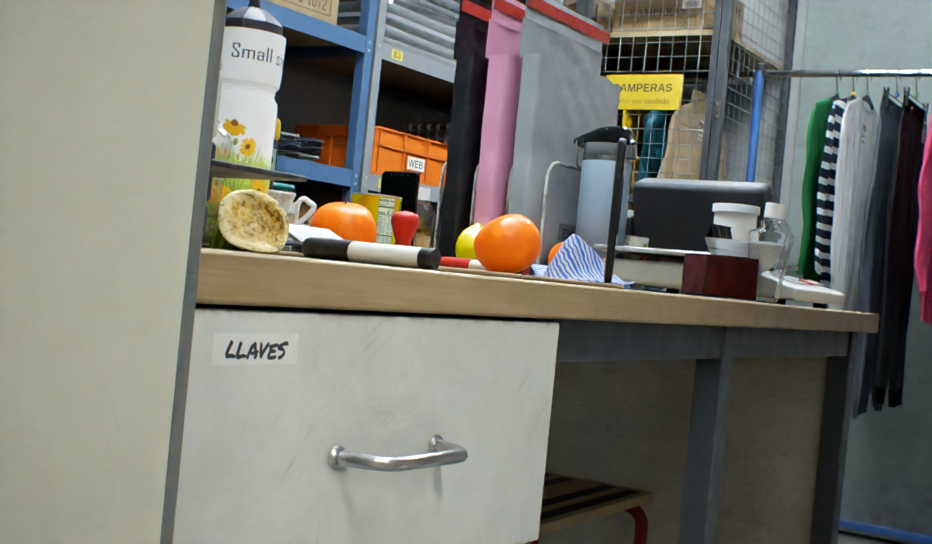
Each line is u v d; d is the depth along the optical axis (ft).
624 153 3.792
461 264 4.601
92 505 1.695
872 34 13.770
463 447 2.657
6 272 1.544
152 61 1.723
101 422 1.698
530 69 5.995
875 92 13.714
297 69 11.780
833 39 14.021
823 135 12.206
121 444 1.732
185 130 1.789
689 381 6.437
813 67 14.135
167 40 1.744
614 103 6.664
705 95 13.935
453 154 6.253
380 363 2.539
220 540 2.170
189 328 1.829
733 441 6.281
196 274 1.832
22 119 1.546
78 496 1.672
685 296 3.885
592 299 3.321
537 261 6.001
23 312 1.571
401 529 2.653
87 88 1.630
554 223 6.175
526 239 4.225
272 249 3.123
